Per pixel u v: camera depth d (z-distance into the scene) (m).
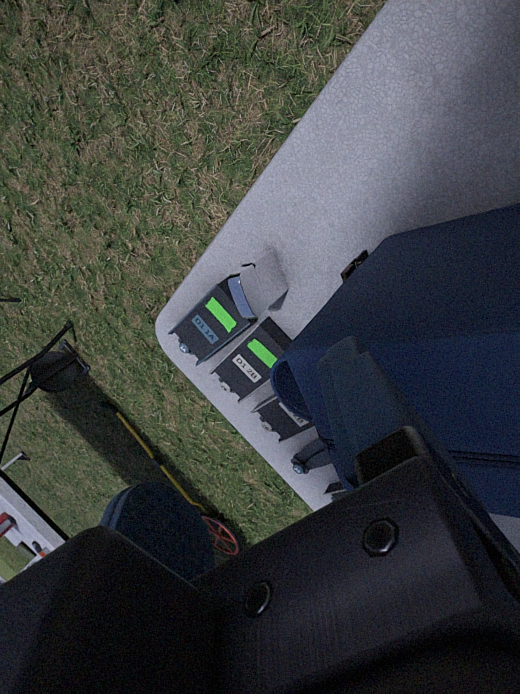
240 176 1.199
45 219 1.802
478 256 0.194
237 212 0.361
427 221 0.284
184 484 2.516
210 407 1.914
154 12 1.061
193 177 1.285
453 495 0.056
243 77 1.045
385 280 0.219
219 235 0.385
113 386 2.310
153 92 1.199
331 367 0.097
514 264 0.174
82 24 1.188
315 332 0.203
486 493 0.186
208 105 1.133
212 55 1.046
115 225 1.589
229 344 0.459
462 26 0.223
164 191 1.360
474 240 0.213
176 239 1.463
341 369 0.093
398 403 0.077
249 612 0.054
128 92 1.242
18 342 2.666
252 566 0.060
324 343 0.193
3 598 0.051
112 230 1.613
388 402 0.076
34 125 1.526
